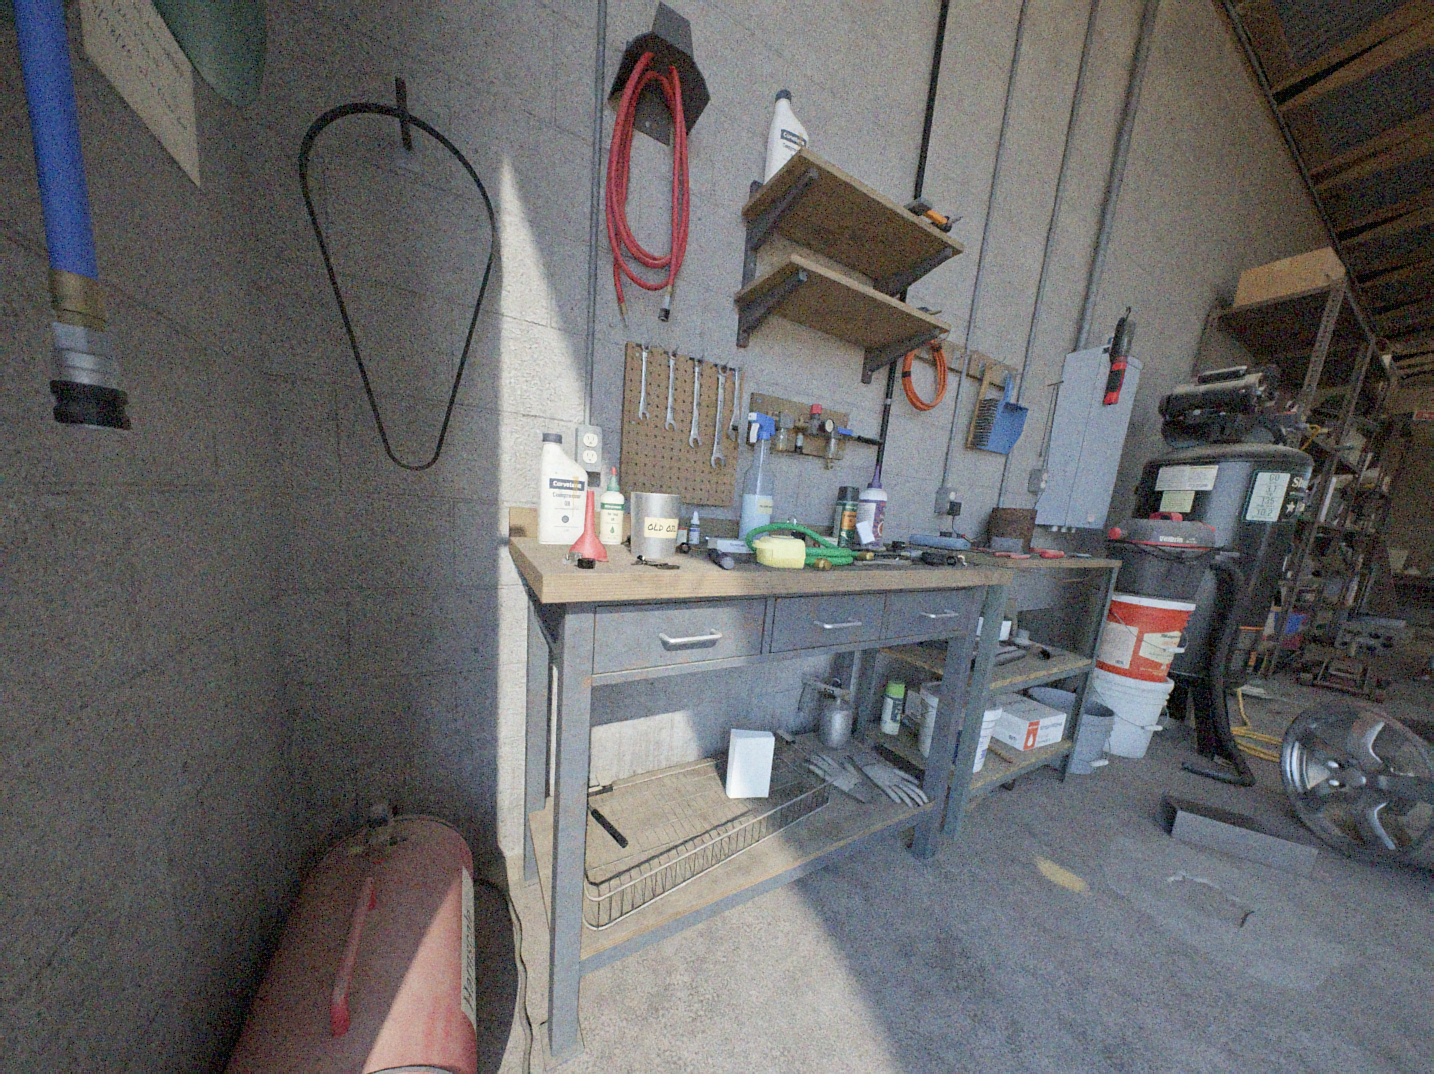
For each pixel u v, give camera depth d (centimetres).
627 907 81.4
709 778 121.9
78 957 39.4
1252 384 179.6
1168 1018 87.1
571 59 89.6
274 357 76.7
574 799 66.6
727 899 87.6
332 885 70.3
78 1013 39.3
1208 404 190.6
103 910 42.1
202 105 58.9
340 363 81.0
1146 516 211.2
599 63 90.4
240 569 68.0
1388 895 123.0
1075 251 187.4
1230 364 299.5
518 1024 78.1
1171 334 246.9
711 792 115.9
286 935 66.2
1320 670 327.8
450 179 83.9
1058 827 141.1
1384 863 135.7
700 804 111.0
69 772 38.6
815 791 119.6
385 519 88.6
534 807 103.8
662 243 104.8
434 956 62.4
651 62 90.3
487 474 95.9
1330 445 273.4
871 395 146.0
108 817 42.8
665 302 98.7
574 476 88.4
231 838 64.9
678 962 90.7
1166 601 176.1
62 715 38.2
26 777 34.8
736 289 116.0
